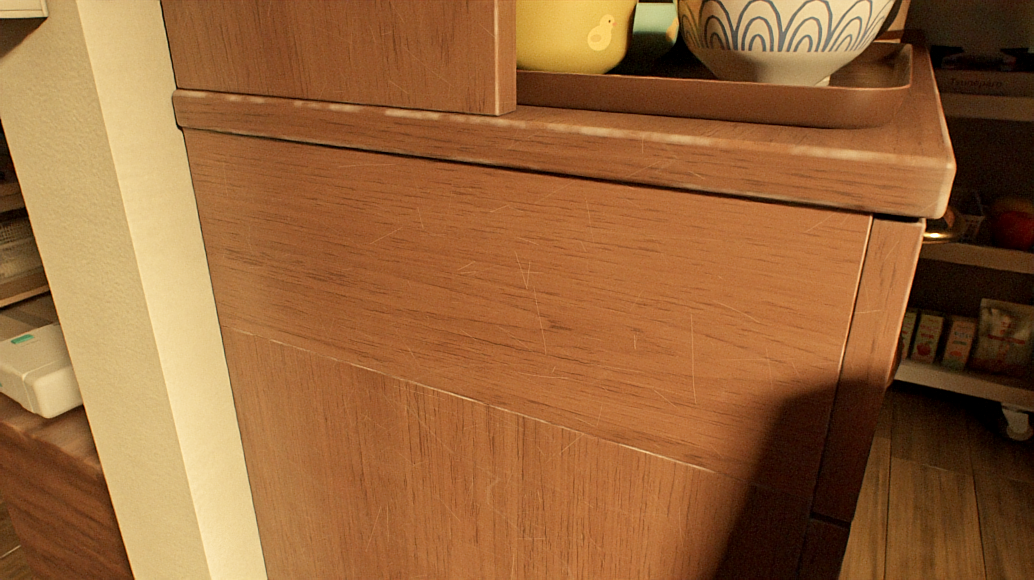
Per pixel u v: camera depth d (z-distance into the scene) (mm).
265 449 564
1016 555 1210
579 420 399
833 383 321
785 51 334
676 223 330
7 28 445
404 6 358
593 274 361
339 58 390
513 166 356
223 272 508
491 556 478
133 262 470
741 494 365
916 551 1219
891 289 296
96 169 453
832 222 296
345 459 518
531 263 377
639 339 362
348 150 410
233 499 587
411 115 375
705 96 338
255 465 579
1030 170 1605
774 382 334
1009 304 1498
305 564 597
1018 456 1468
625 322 362
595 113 367
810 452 338
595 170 334
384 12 365
